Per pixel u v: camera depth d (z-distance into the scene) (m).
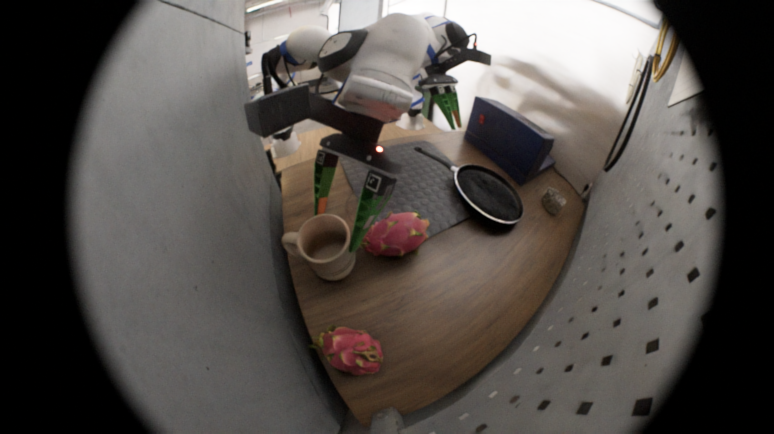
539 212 0.454
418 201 0.433
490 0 0.400
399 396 0.166
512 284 0.304
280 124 0.102
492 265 0.335
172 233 0.055
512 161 0.524
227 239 0.165
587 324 0.060
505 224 0.372
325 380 0.227
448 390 0.170
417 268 0.328
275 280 0.296
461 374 0.190
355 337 0.179
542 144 0.387
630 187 0.083
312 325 0.238
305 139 0.913
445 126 1.585
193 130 0.088
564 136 0.611
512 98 0.841
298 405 0.096
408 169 0.511
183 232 0.073
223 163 0.183
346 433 0.124
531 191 0.521
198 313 0.057
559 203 0.414
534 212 0.451
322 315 0.253
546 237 0.389
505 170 0.568
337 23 2.947
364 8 1.573
